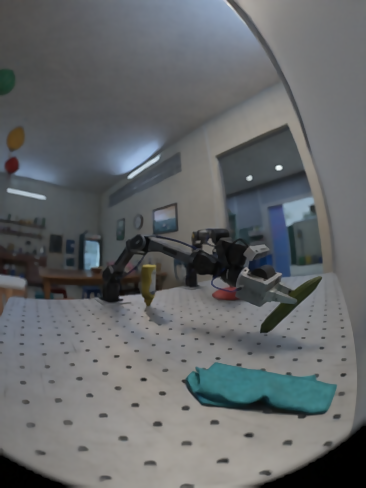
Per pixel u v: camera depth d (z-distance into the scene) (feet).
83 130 8.613
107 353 0.935
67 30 3.388
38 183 14.602
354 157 0.512
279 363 0.621
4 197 12.063
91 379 0.603
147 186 11.753
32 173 12.940
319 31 0.230
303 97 1.214
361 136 0.356
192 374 0.644
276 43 0.870
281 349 0.767
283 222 14.103
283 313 0.898
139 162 12.339
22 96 5.542
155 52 4.722
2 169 11.582
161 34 4.040
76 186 16.284
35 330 1.021
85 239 14.821
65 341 0.989
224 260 1.385
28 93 5.497
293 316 1.251
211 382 0.534
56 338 0.998
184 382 0.661
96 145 10.077
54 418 0.233
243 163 12.347
